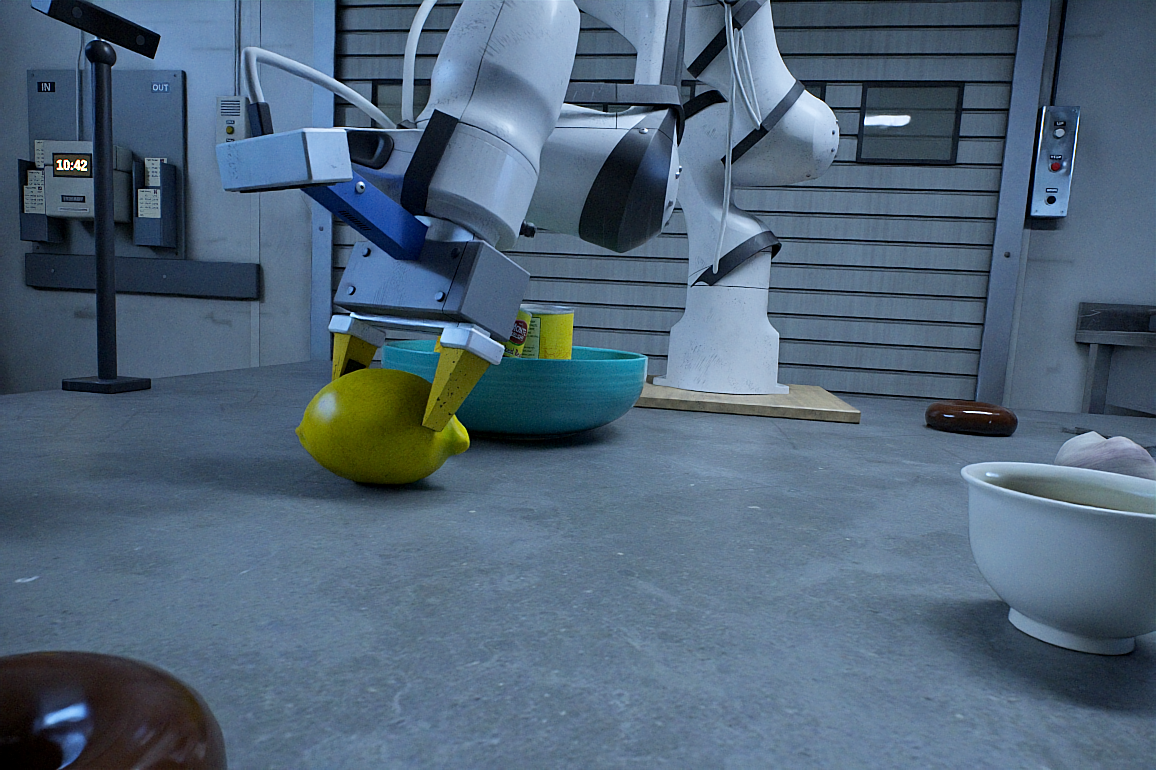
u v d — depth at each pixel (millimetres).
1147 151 2054
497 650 245
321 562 317
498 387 566
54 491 403
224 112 2455
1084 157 2081
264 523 367
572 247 2290
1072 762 198
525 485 473
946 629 282
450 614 271
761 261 965
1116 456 434
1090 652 266
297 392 864
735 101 897
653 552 354
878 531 411
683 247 2234
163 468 467
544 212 554
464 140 442
